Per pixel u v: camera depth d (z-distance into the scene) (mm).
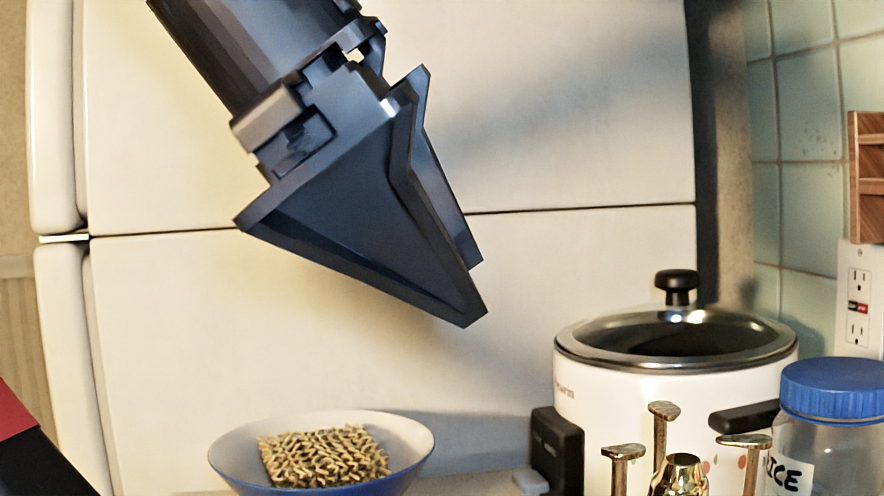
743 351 531
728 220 826
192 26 226
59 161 676
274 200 201
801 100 656
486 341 755
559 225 756
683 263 781
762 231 749
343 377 737
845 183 600
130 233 698
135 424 709
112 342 699
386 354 741
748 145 769
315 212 230
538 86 740
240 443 636
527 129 742
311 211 230
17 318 1406
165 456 717
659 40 755
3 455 264
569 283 763
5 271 1384
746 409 506
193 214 701
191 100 691
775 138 709
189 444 719
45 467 278
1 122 1365
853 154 489
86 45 669
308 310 726
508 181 744
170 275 703
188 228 703
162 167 692
